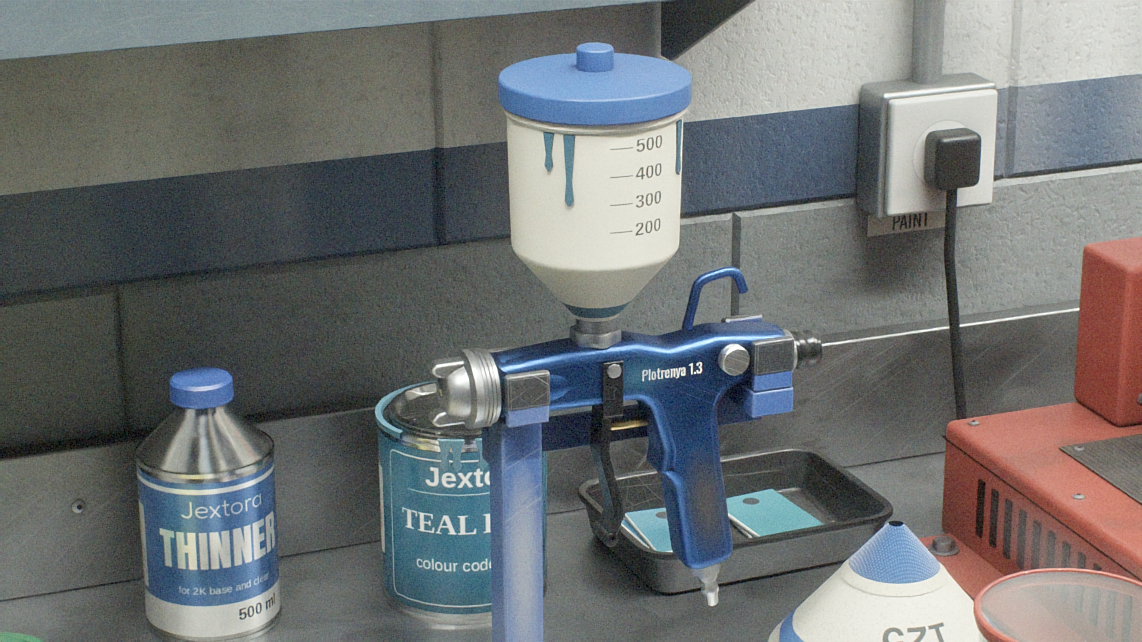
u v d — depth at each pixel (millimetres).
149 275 1698
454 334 1791
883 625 1581
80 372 1703
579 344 1432
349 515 1781
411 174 1743
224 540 1624
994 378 1938
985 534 1741
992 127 1841
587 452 1833
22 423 1699
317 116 1705
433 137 1743
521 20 1736
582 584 1730
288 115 1698
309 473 1760
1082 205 1945
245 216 1709
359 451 1768
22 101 1632
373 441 1770
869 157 1841
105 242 1680
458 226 1766
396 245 1755
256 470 1626
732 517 1804
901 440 1926
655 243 1389
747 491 1850
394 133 1729
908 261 1906
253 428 1647
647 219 1381
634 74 1380
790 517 1802
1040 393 1958
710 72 1798
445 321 1786
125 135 1663
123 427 1727
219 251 1711
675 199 1397
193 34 1428
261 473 1630
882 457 1925
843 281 1891
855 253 1887
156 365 1720
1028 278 1949
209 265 1711
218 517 1618
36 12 1393
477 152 1754
